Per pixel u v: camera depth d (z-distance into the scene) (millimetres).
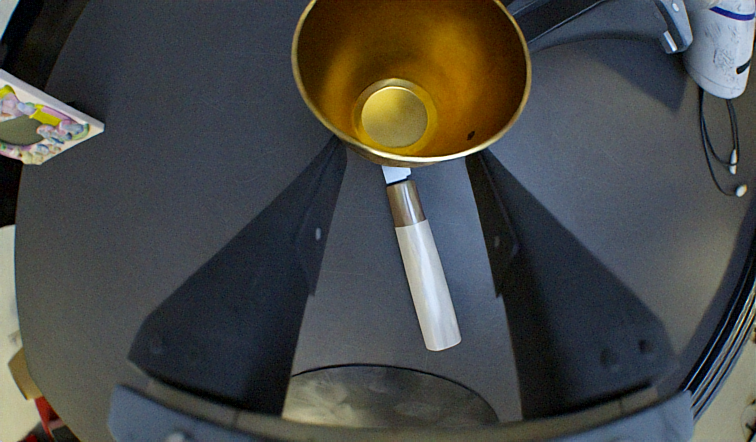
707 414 853
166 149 232
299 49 94
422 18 128
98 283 247
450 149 146
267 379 55
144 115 227
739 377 760
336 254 245
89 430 289
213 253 243
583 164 239
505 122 99
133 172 233
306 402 260
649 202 244
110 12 206
